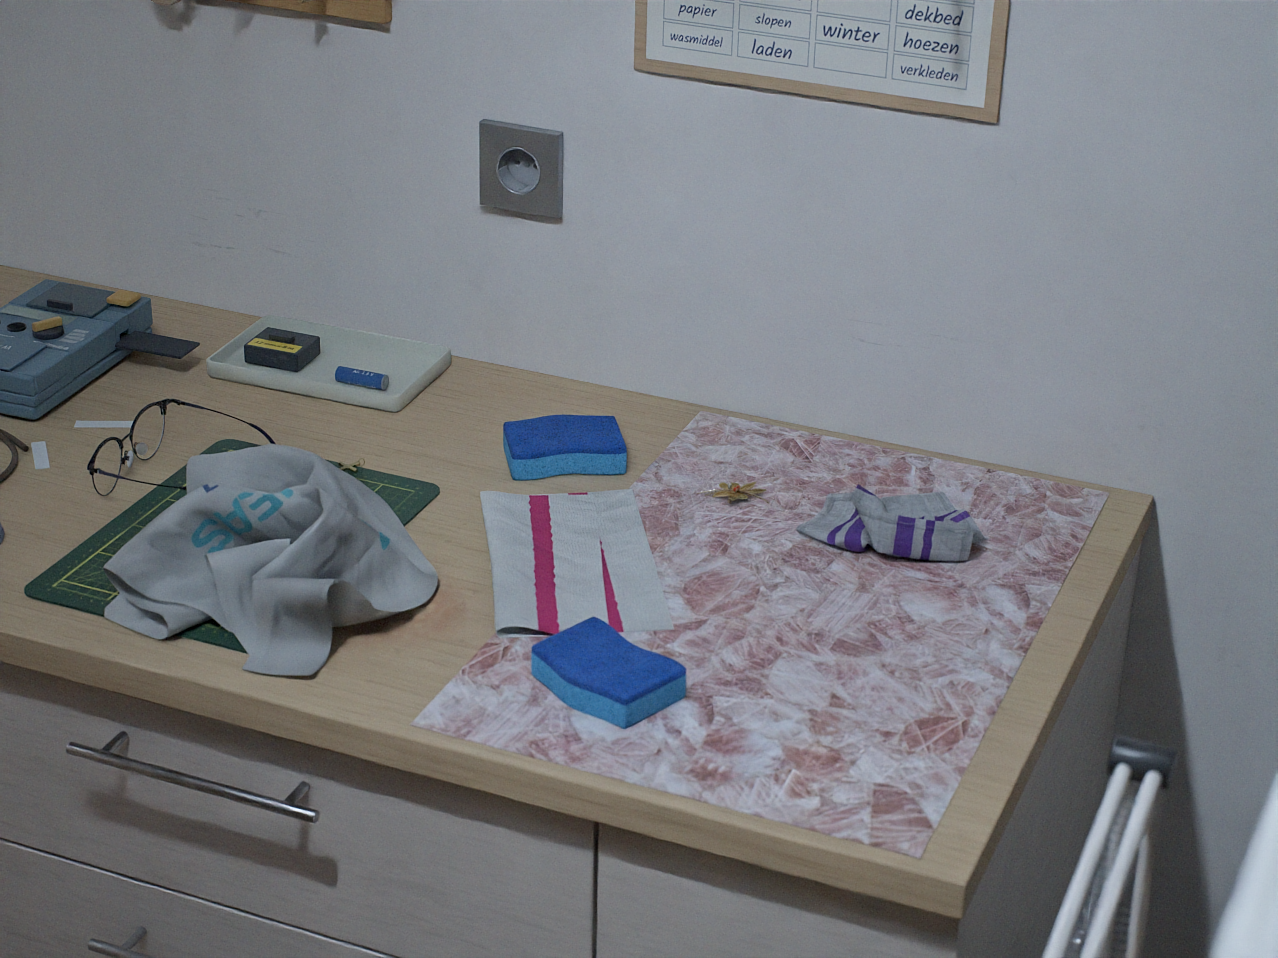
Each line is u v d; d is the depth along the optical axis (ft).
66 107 7.454
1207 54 5.943
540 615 5.812
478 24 6.737
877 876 4.995
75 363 6.887
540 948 5.570
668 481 6.518
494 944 5.625
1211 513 6.483
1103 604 6.004
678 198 6.722
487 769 5.305
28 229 7.732
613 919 5.438
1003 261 6.407
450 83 6.858
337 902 5.777
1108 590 6.044
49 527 6.213
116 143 7.436
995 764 5.314
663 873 5.317
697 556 6.140
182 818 5.869
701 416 6.894
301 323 7.323
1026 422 6.588
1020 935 5.922
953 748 5.361
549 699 5.509
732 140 6.575
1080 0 6.013
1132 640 6.752
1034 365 6.503
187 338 7.325
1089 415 6.502
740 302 6.787
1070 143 6.187
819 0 6.272
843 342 6.710
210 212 7.406
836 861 5.022
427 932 5.698
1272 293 6.144
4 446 6.631
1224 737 6.769
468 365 7.190
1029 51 6.124
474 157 6.933
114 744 5.769
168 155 7.375
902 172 6.412
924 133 6.338
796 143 6.501
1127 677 6.811
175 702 5.609
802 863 5.061
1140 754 3.957
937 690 5.580
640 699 5.394
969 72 6.192
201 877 5.934
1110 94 6.088
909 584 6.032
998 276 6.432
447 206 7.044
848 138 6.433
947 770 5.281
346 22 6.909
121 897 6.088
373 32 6.887
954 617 5.887
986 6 6.096
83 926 6.198
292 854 5.768
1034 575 6.088
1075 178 6.223
